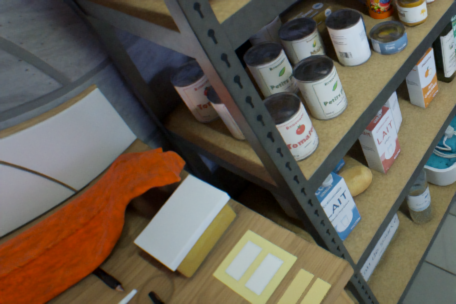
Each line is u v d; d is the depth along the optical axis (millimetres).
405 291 1325
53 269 594
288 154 655
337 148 779
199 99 808
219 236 623
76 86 689
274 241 621
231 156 777
